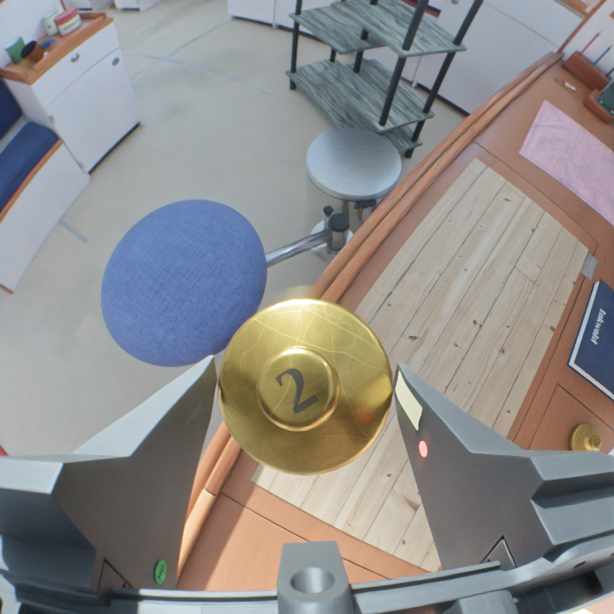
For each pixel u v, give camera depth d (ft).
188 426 0.275
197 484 1.169
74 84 1.302
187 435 0.274
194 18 3.127
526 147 1.830
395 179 2.931
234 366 0.348
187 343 1.859
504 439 0.305
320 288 1.380
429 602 0.171
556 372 1.750
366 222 1.471
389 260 1.486
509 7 2.656
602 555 0.215
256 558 1.223
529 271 1.737
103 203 2.984
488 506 0.261
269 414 0.298
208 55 3.395
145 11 2.503
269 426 0.359
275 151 3.883
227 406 0.352
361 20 2.202
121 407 3.142
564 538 0.195
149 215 1.750
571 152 1.974
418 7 1.802
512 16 2.791
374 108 3.419
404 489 1.443
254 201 3.784
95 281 3.009
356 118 3.931
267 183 3.845
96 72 1.470
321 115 4.125
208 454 1.196
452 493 0.310
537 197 1.816
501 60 3.594
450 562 0.326
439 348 1.535
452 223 1.603
